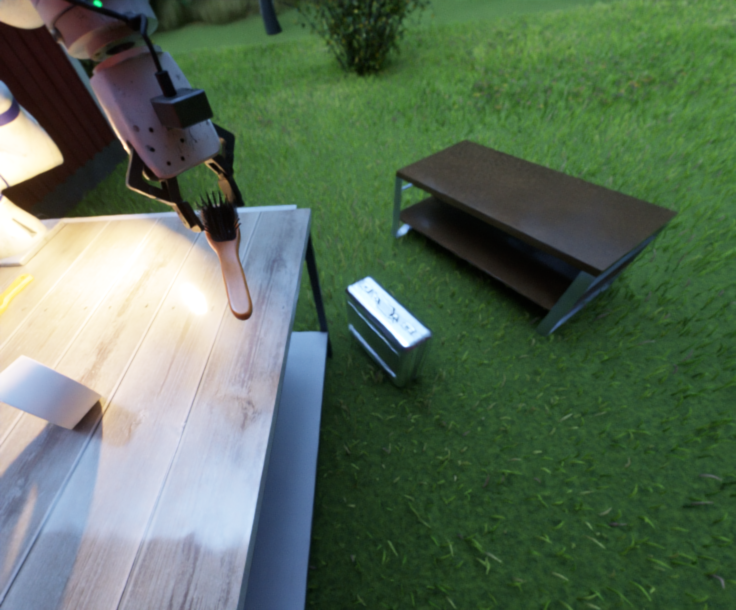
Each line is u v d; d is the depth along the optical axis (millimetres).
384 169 2608
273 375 553
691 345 1324
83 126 2840
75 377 593
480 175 1597
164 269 774
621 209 1317
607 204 1347
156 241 856
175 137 330
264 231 836
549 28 4717
